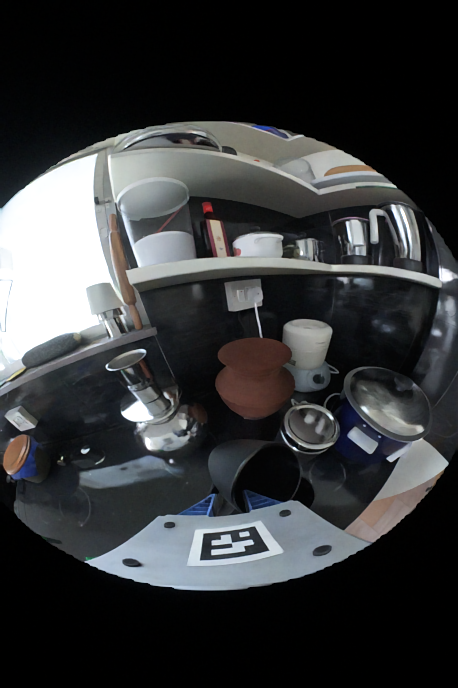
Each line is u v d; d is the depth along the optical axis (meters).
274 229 0.325
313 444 0.170
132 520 0.142
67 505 0.123
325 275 0.386
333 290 0.388
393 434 0.100
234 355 0.317
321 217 0.257
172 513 0.171
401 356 0.238
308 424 0.207
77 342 0.297
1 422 0.177
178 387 0.281
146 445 0.239
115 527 0.113
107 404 0.372
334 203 0.167
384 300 0.243
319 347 0.367
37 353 0.239
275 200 0.228
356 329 0.368
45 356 0.255
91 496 0.178
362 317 0.333
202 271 0.181
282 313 0.501
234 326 0.437
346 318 0.389
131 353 0.249
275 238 0.208
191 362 0.433
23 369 0.259
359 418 0.163
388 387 0.153
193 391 0.493
